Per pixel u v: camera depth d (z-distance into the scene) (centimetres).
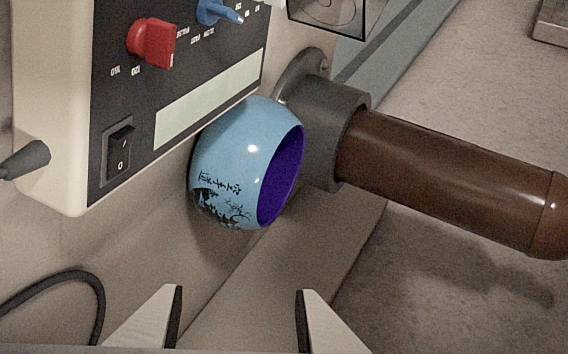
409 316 65.8
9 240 34.0
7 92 30.7
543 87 114.9
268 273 66.6
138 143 33.1
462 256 74.4
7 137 31.6
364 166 61.5
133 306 48.9
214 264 61.4
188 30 34.2
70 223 38.4
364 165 61.4
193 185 48.5
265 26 43.2
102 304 43.7
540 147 97.0
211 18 34.5
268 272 66.7
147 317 17.5
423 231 77.7
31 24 27.9
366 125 62.6
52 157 29.8
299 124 51.1
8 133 31.6
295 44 63.6
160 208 48.2
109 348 13.4
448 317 66.2
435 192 58.7
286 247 70.2
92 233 40.9
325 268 68.0
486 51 126.7
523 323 66.4
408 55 116.7
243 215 47.8
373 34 123.7
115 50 29.0
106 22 27.8
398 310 66.4
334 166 63.2
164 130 35.0
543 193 55.7
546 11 136.7
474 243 76.6
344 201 78.1
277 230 72.5
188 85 36.0
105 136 30.0
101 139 29.9
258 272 66.6
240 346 58.4
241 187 46.8
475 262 73.7
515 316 67.1
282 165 55.9
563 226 54.5
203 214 49.6
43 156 29.5
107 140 30.2
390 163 60.4
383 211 78.6
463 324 65.6
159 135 34.7
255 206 47.4
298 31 63.3
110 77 29.2
